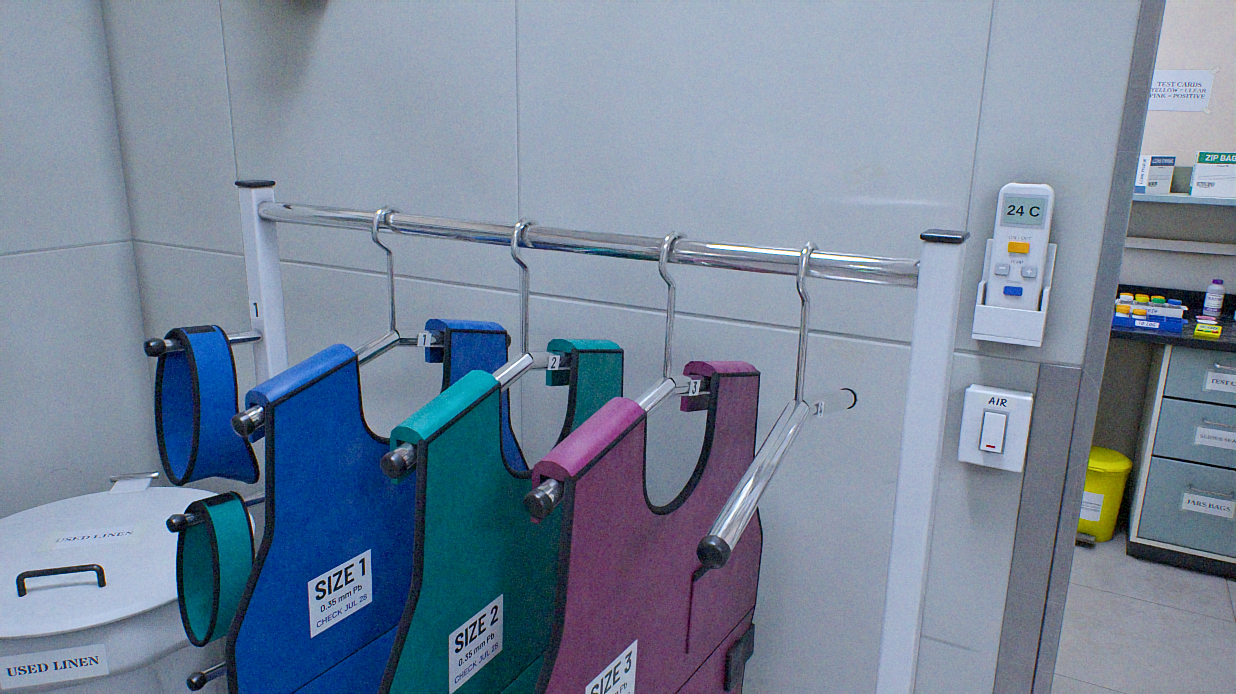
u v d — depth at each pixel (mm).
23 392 1565
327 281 1457
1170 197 3202
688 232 1113
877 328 1021
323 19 1335
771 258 759
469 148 1253
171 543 1380
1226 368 2891
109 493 1566
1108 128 865
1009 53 893
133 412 1751
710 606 1002
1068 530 962
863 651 1121
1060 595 981
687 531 912
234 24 1432
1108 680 2511
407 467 773
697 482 909
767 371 1101
